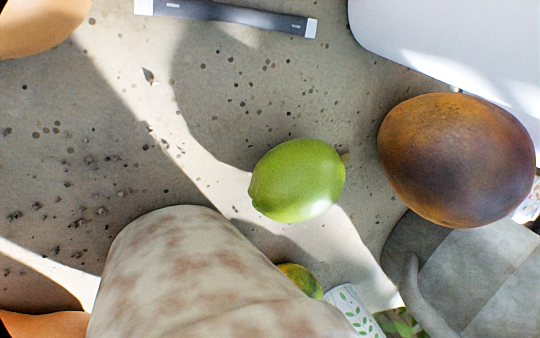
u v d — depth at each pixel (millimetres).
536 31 86
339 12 187
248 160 211
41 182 146
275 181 174
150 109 160
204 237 157
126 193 176
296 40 182
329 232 310
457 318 298
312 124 224
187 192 199
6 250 151
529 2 85
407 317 1501
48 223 159
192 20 148
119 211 180
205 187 204
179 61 155
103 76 139
